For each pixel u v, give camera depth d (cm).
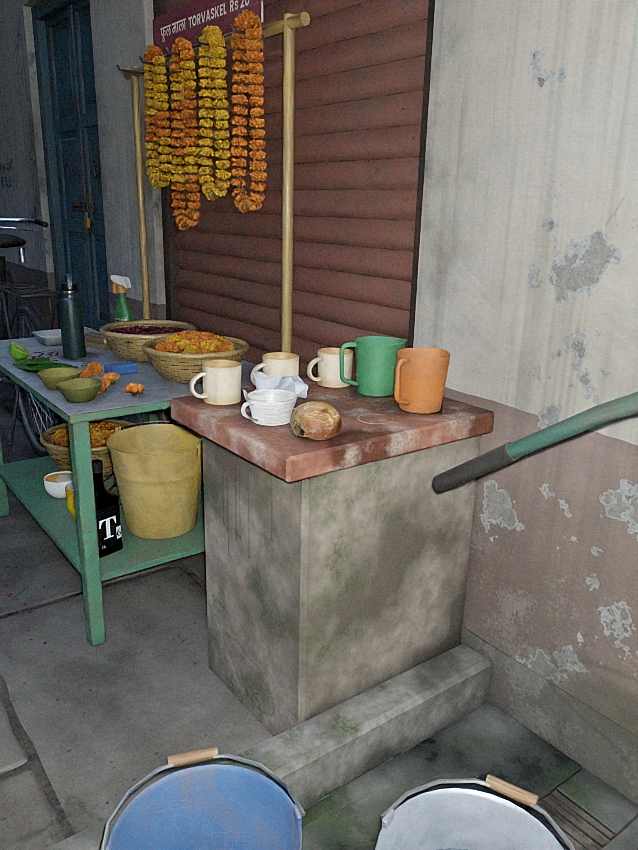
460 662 167.7
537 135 137.6
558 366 142.3
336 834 135.0
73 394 177.9
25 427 333.9
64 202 389.1
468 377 161.9
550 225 138.5
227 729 163.1
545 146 136.6
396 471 146.4
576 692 151.8
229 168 243.3
